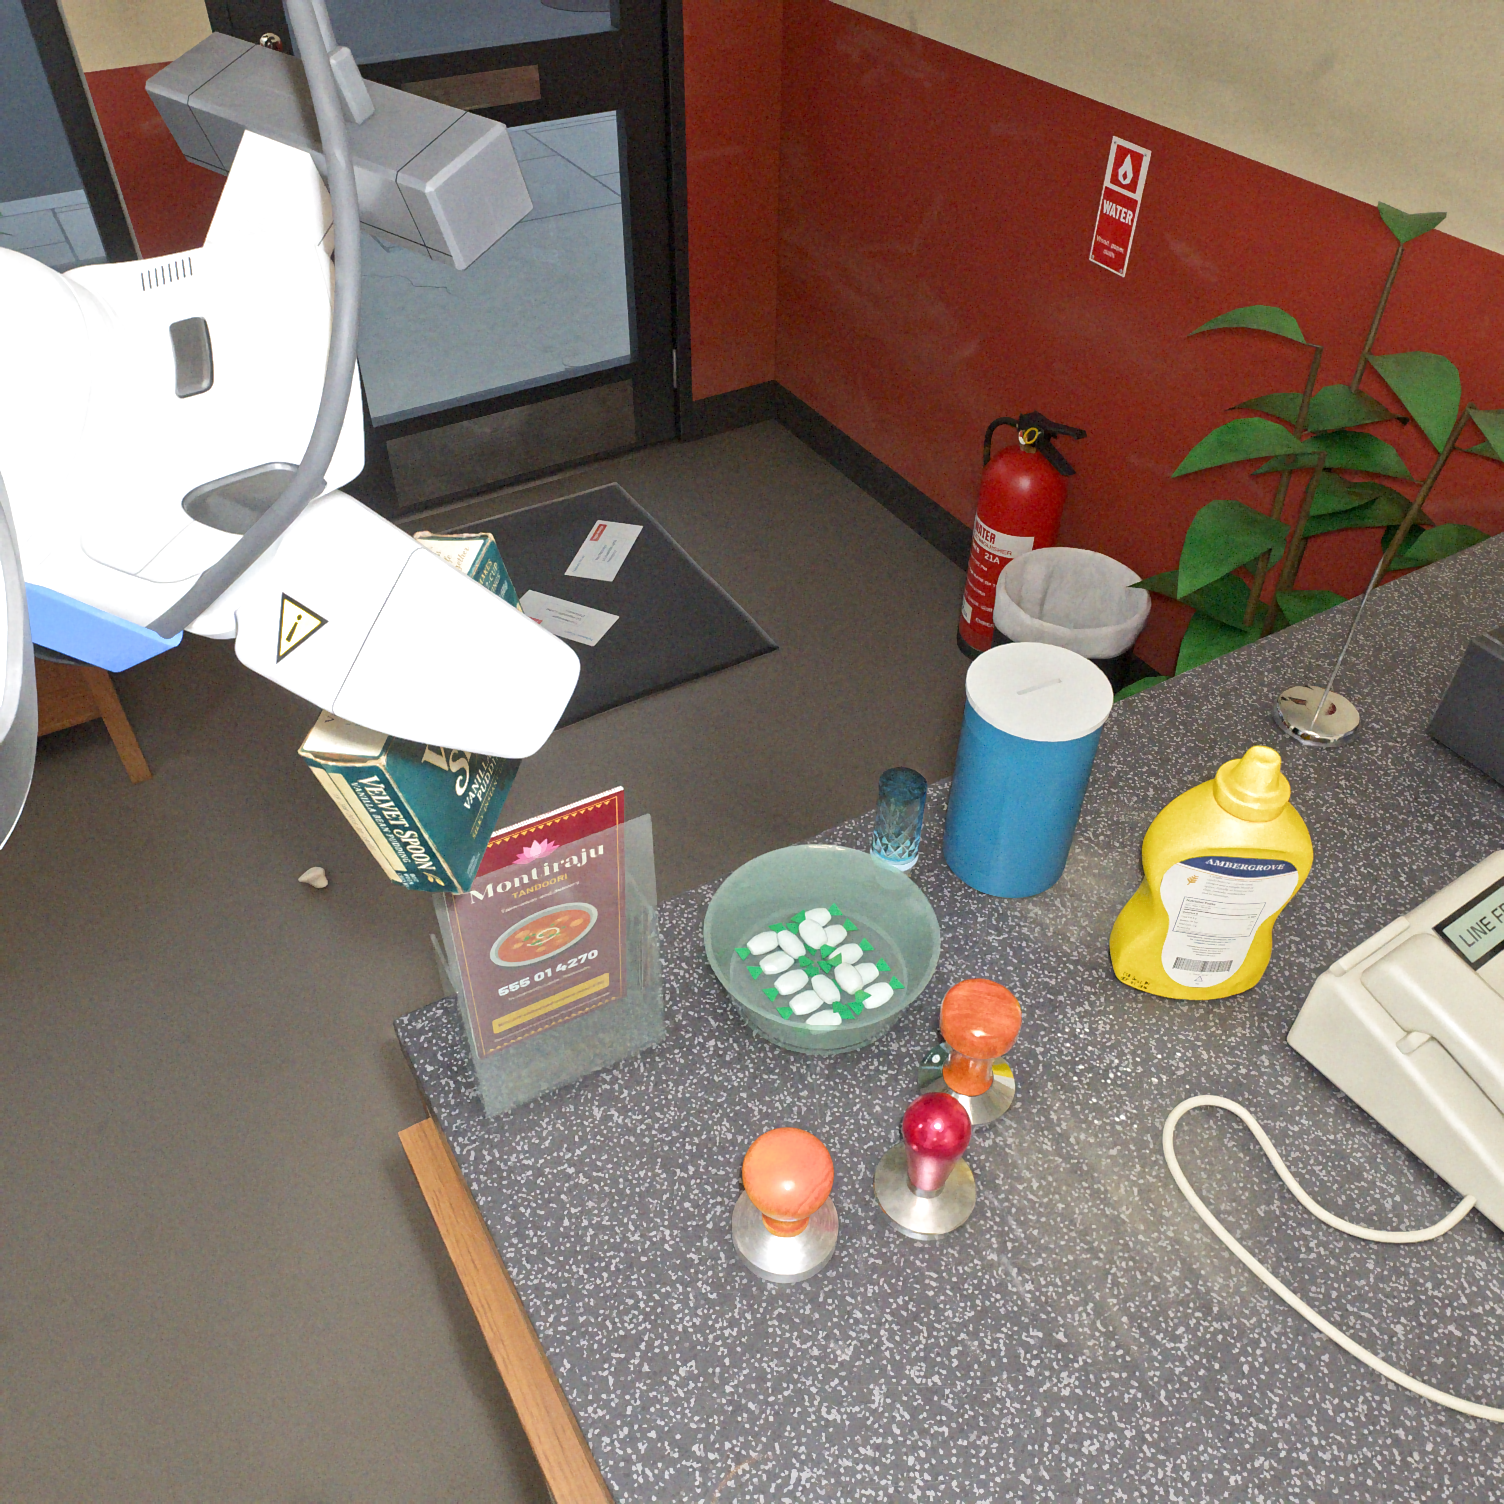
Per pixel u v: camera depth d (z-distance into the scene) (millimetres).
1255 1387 624
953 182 2353
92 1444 1436
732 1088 748
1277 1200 699
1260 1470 596
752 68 2667
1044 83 2074
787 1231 657
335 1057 1825
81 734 2337
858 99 2511
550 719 382
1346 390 1505
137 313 303
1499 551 1186
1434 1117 690
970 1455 600
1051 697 780
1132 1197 699
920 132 2384
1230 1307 654
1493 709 923
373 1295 1569
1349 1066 730
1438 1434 608
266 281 301
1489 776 956
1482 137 1504
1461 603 1123
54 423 279
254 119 336
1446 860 891
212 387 295
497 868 630
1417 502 1452
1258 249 1830
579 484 3016
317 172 332
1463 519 1698
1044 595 2310
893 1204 685
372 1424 1457
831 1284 661
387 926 2007
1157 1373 629
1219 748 976
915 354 2642
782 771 2283
